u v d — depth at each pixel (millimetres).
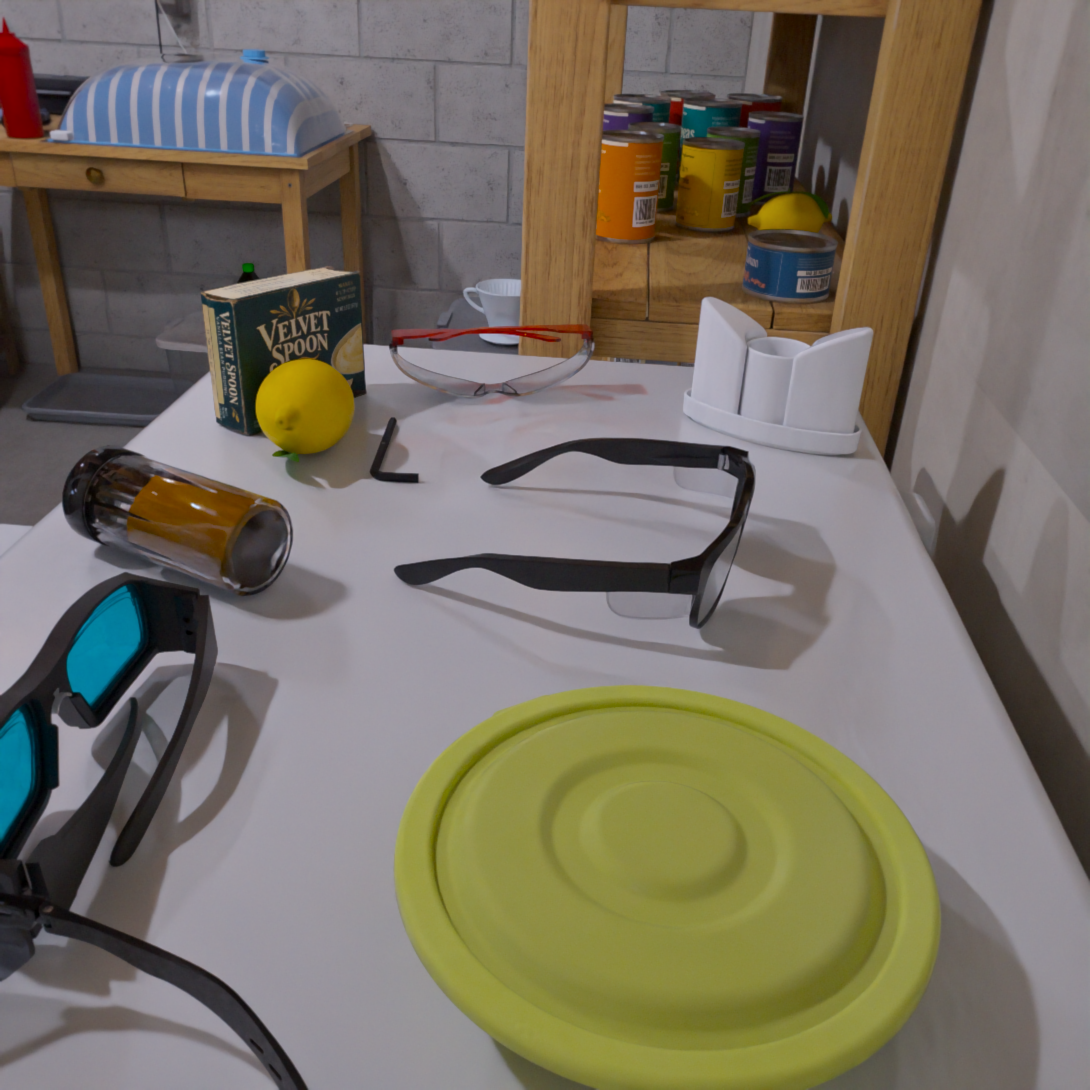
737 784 353
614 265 1095
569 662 475
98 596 407
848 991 289
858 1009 280
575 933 293
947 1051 309
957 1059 306
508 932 294
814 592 539
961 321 828
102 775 397
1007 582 691
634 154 1140
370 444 683
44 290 3043
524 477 648
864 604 531
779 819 338
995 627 706
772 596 534
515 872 312
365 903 348
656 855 319
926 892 318
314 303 695
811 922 300
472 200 2899
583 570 473
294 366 630
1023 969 336
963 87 839
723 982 281
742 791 351
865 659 487
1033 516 658
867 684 470
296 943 333
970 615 755
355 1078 293
